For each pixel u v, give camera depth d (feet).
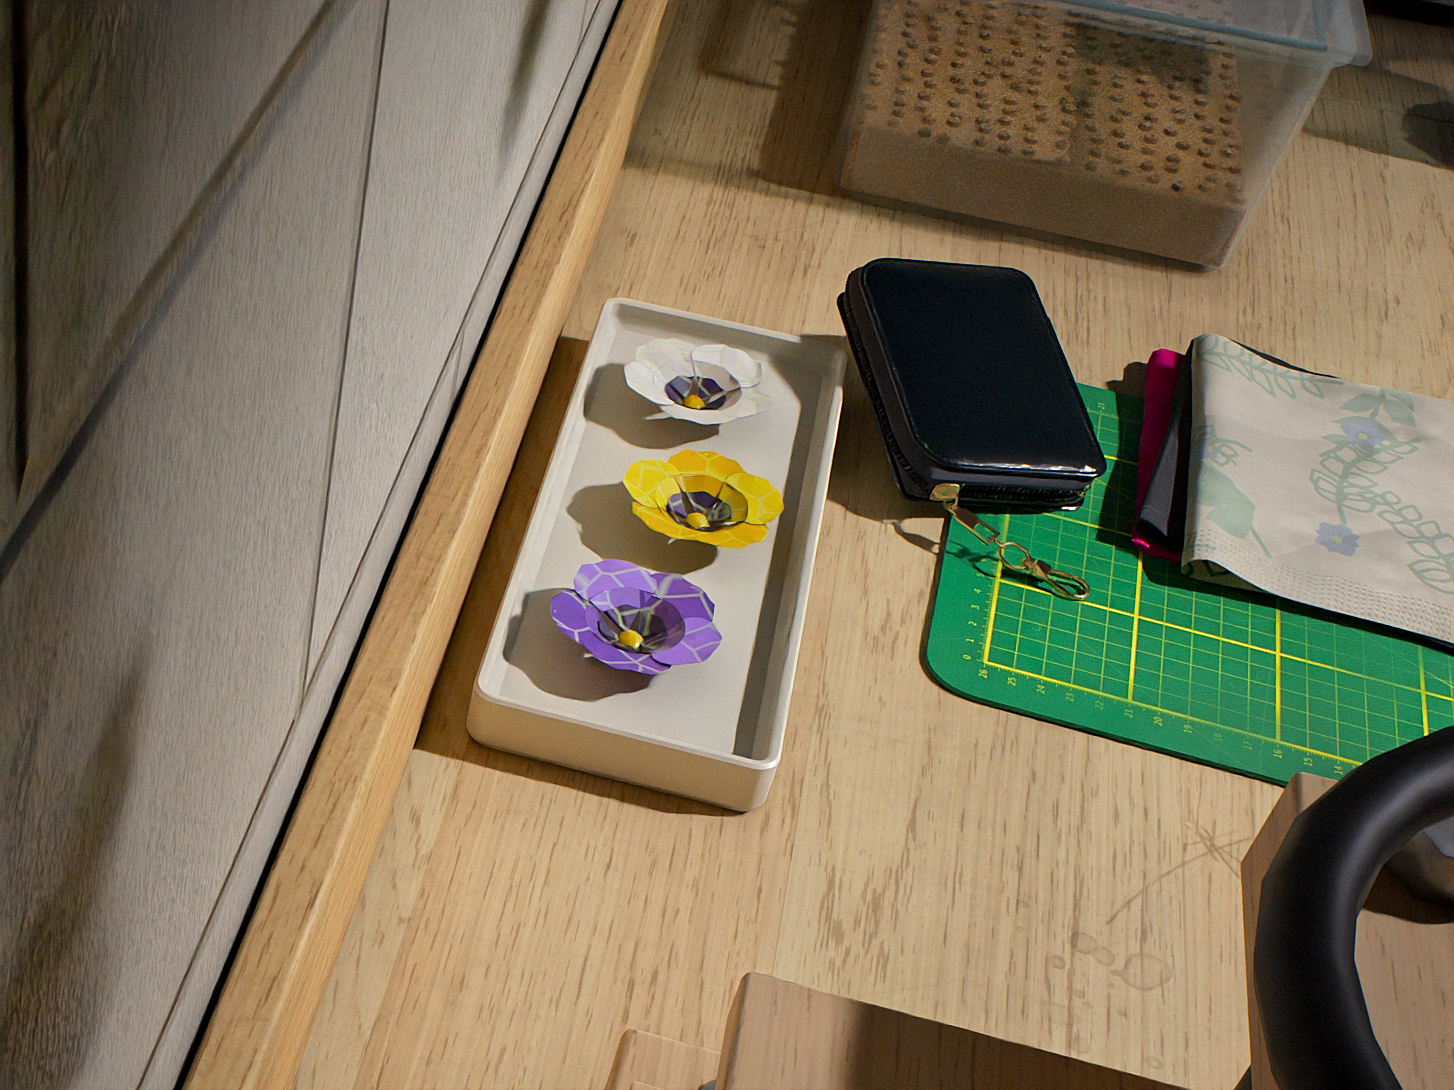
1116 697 2.369
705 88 3.354
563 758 2.215
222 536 1.258
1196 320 2.969
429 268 1.833
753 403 2.594
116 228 0.878
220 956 1.681
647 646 2.289
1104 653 2.422
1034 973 2.077
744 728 2.237
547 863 2.133
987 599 2.476
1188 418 2.681
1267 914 1.004
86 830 1.109
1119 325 2.944
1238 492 2.563
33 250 0.781
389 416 1.828
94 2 0.776
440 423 2.221
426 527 2.122
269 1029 1.659
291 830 1.812
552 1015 1.994
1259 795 2.284
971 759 2.290
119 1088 1.397
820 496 2.482
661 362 2.647
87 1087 1.290
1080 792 2.266
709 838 2.175
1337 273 3.092
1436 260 3.141
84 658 1.012
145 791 1.231
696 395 2.671
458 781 2.206
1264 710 2.372
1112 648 2.430
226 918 1.660
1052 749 2.311
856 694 2.351
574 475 2.532
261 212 1.136
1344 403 2.726
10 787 0.942
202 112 0.964
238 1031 1.653
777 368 2.729
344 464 1.649
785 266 2.988
